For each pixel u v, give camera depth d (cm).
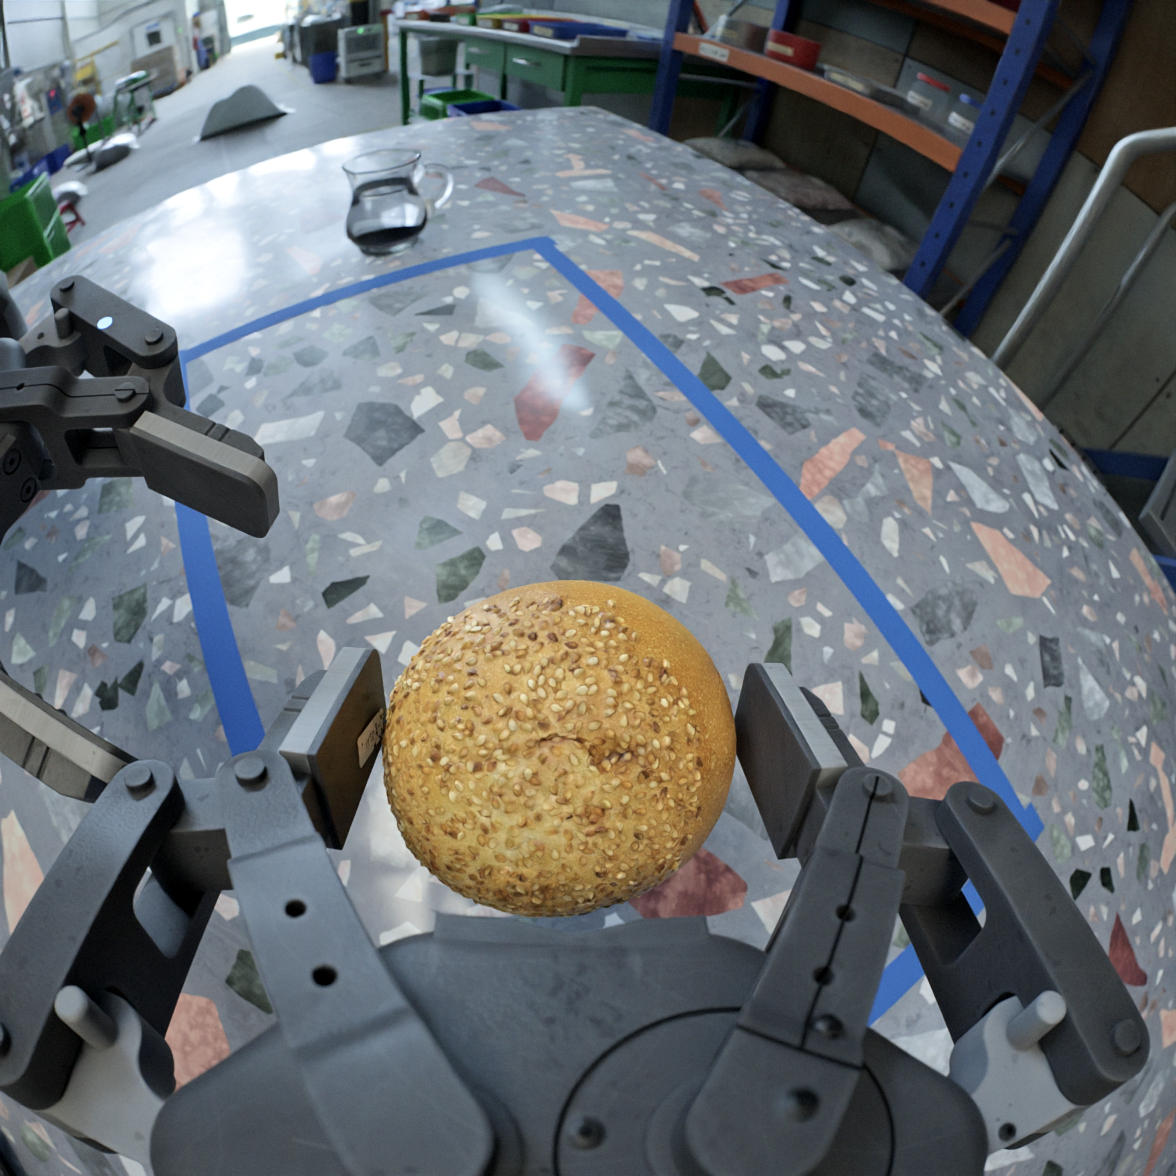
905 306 48.7
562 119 69.7
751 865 22.5
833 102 79.5
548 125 67.0
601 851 9.6
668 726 10.0
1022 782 25.1
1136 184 54.2
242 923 18.7
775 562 30.3
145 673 23.3
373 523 28.9
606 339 38.2
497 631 10.4
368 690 10.6
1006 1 37.8
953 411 40.3
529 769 9.4
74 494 27.8
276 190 51.5
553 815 9.4
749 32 89.2
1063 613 31.4
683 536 30.4
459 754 9.6
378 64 358.3
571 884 9.6
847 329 43.7
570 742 9.7
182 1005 16.0
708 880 22.1
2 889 15.7
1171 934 19.4
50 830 18.2
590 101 197.6
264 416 32.0
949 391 41.8
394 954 5.0
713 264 46.2
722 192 57.3
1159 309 66.2
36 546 25.6
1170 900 20.8
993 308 108.7
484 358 36.0
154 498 28.3
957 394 41.8
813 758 8.6
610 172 56.7
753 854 22.7
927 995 19.4
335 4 357.2
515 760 9.5
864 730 26.0
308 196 49.9
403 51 190.5
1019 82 44.8
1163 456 72.5
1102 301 79.5
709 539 30.5
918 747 25.8
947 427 39.0
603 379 36.0
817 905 5.2
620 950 5.4
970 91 75.7
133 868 5.2
